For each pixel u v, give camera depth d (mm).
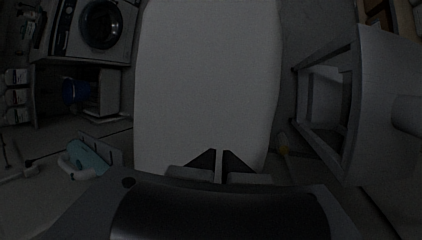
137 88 402
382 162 238
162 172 416
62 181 441
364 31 224
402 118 179
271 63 298
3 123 578
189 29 341
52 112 1123
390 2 347
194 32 338
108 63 1186
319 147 496
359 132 260
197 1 325
